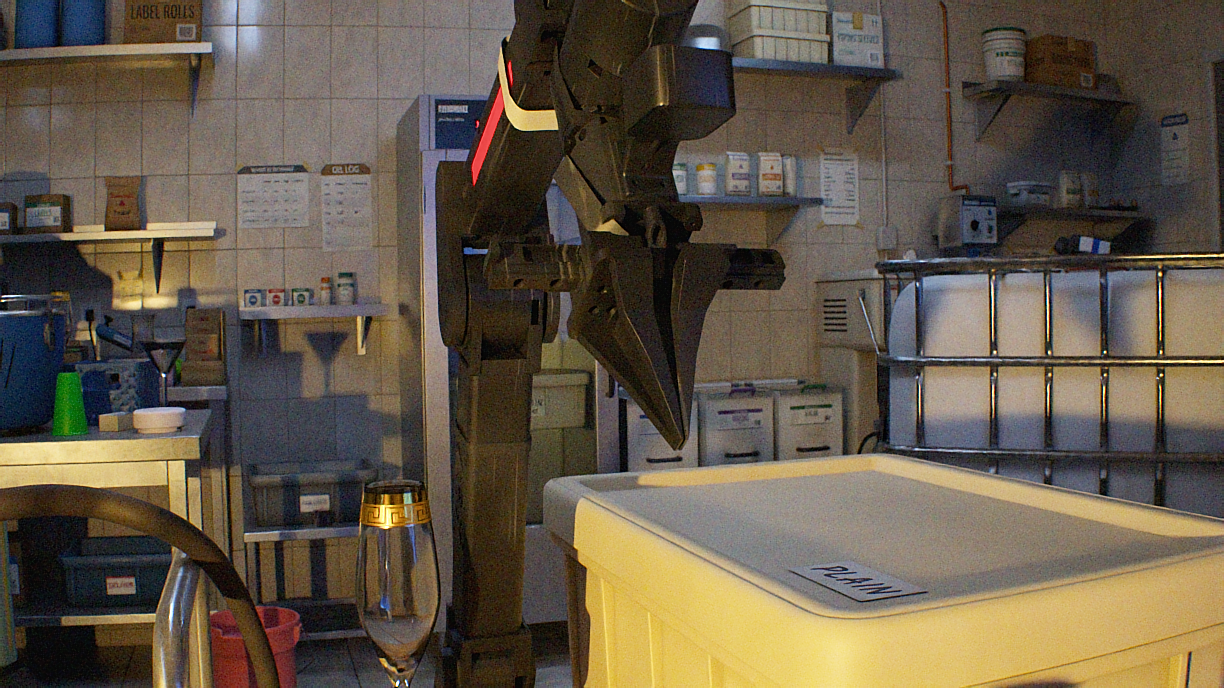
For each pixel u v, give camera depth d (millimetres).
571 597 1097
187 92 4491
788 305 5332
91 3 4147
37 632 4328
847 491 1091
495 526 908
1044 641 617
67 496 798
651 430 4550
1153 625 645
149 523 826
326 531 4099
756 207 5056
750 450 4671
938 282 3260
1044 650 618
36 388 2218
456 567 937
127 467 2201
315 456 4685
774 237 5206
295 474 4140
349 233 4709
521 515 914
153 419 2248
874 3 5452
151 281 4463
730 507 1027
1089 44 5550
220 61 4529
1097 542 800
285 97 4616
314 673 4168
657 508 1033
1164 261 2825
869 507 999
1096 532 835
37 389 2221
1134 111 5732
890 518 943
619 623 971
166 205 4475
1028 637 614
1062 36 5487
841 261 5415
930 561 776
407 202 4412
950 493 1053
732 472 1185
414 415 4343
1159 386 2846
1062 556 764
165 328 4485
